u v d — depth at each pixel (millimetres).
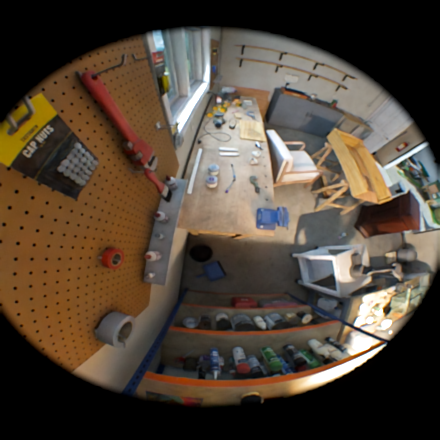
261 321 864
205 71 856
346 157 1162
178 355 537
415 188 2145
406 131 1118
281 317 874
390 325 473
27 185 98
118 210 322
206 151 1051
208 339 587
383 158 2170
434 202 1641
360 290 1084
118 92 175
